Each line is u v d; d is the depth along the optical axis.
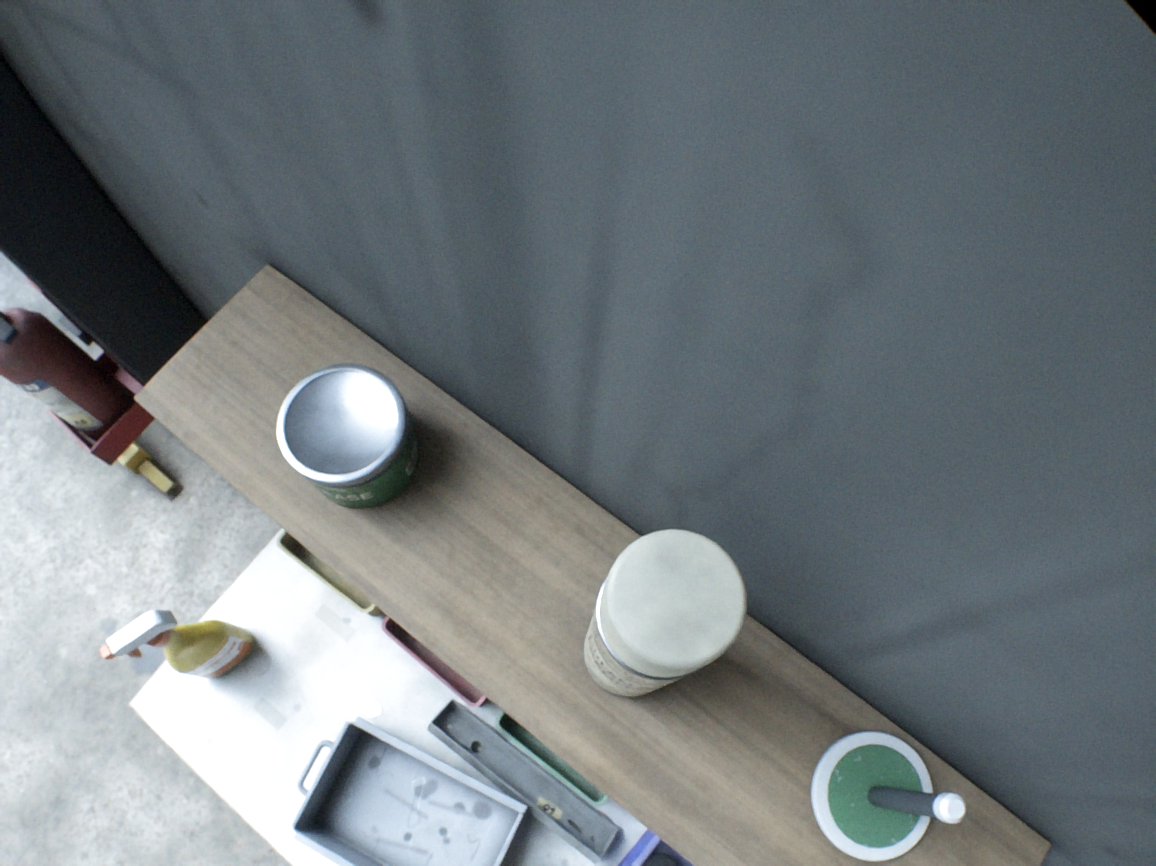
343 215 0.403
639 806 0.467
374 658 1.109
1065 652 0.271
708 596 0.293
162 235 0.795
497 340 0.406
